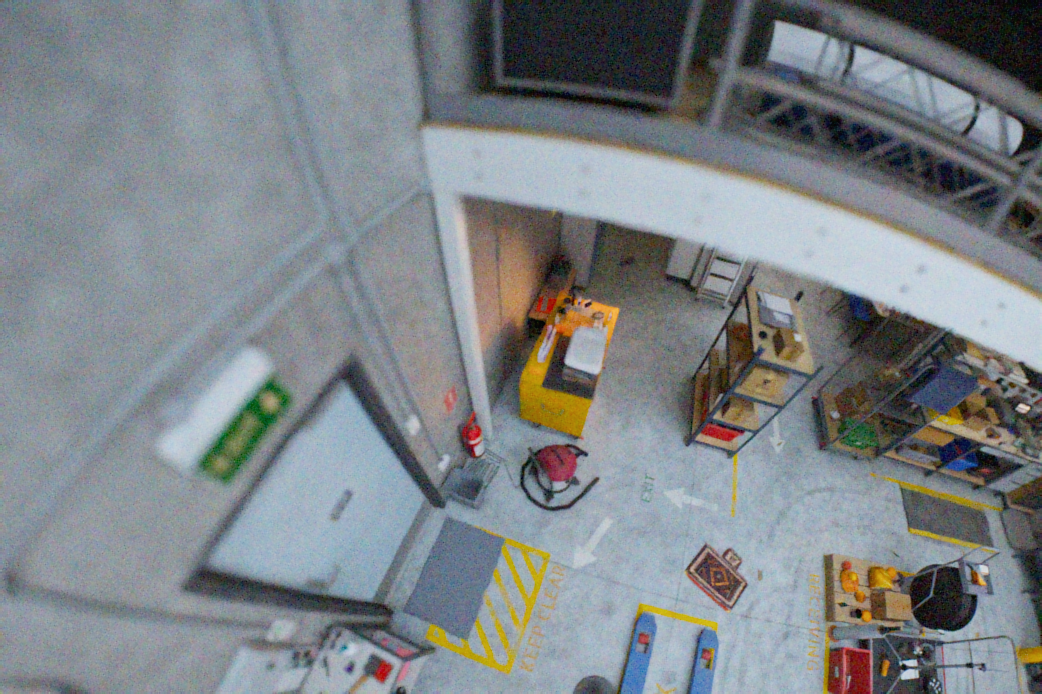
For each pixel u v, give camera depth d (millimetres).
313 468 1401
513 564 2672
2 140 247
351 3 769
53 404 421
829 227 1033
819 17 3672
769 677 2050
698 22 4428
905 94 1267
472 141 1275
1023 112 704
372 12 848
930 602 1971
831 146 1441
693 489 3104
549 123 1146
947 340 2492
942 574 1972
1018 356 957
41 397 397
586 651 2258
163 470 680
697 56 4826
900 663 1820
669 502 3027
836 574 2419
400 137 1214
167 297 622
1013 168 843
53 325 403
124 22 340
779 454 3327
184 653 741
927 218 858
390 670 1478
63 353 429
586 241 4270
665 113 1543
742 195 1087
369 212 1206
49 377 409
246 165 710
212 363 763
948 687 1709
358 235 1159
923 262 950
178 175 563
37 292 366
